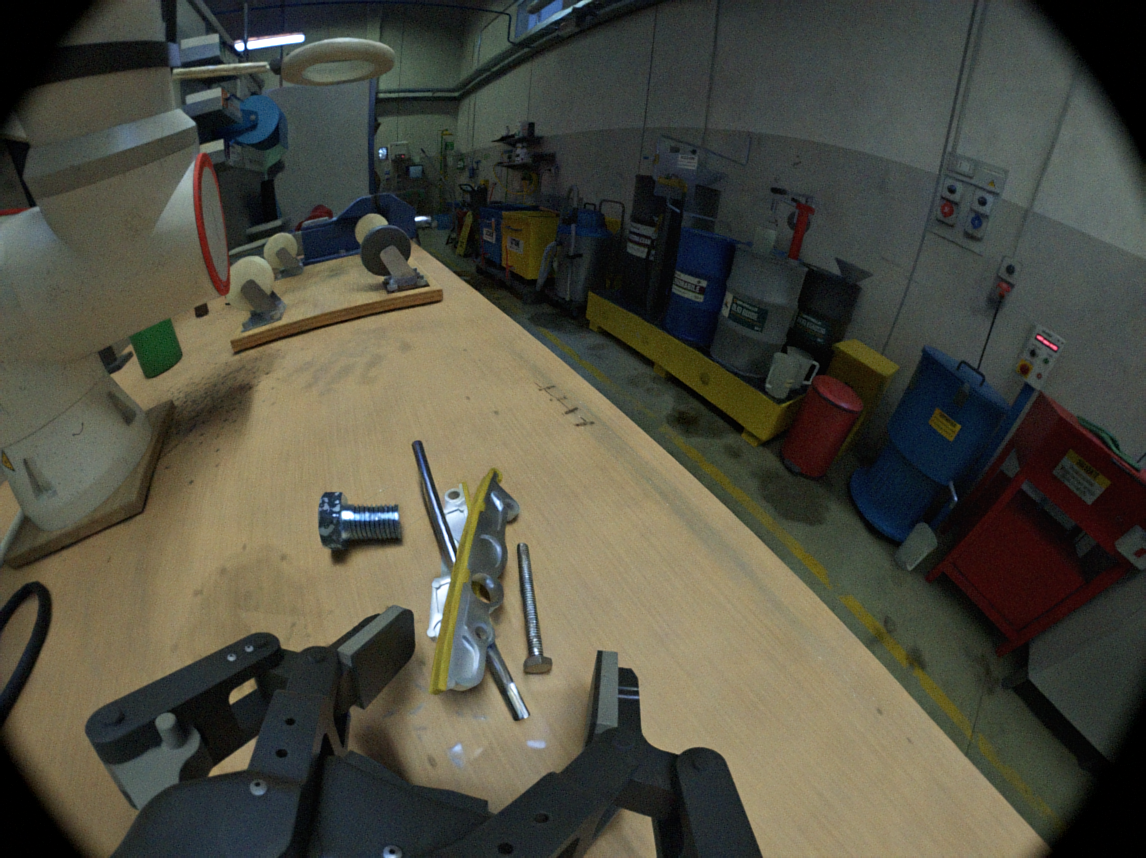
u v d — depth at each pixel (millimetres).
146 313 134
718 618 162
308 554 167
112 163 64
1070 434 467
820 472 1529
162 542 142
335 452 232
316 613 142
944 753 77
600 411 295
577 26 2317
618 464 248
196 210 123
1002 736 436
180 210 115
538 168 4016
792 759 100
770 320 1535
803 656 141
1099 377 498
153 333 274
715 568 186
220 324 431
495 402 293
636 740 65
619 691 90
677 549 196
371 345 364
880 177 1200
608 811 57
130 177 77
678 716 123
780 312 1505
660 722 121
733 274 1586
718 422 1876
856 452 1779
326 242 702
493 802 91
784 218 1850
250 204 1220
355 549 175
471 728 115
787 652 144
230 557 152
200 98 444
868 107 1036
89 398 123
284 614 137
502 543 174
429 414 275
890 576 1101
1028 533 636
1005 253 771
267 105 739
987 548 803
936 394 942
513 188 4706
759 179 1873
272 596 142
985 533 814
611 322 2438
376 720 110
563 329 2647
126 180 76
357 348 357
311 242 680
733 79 1615
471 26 4157
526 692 131
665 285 2219
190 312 503
